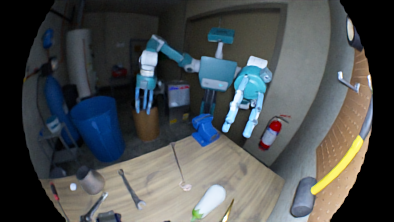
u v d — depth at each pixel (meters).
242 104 0.599
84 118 1.009
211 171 0.467
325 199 0.065
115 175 0.349
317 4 0.360
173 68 2.799
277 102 1.035
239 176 0.447
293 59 0.803
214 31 0.692
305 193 0.119
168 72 3.099
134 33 2.908
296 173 0.342
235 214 0.283
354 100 0.098
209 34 0.680
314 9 0.423
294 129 0.909
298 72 0.794
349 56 0.137
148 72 0.455
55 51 0.786
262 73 0.248
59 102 0.732
